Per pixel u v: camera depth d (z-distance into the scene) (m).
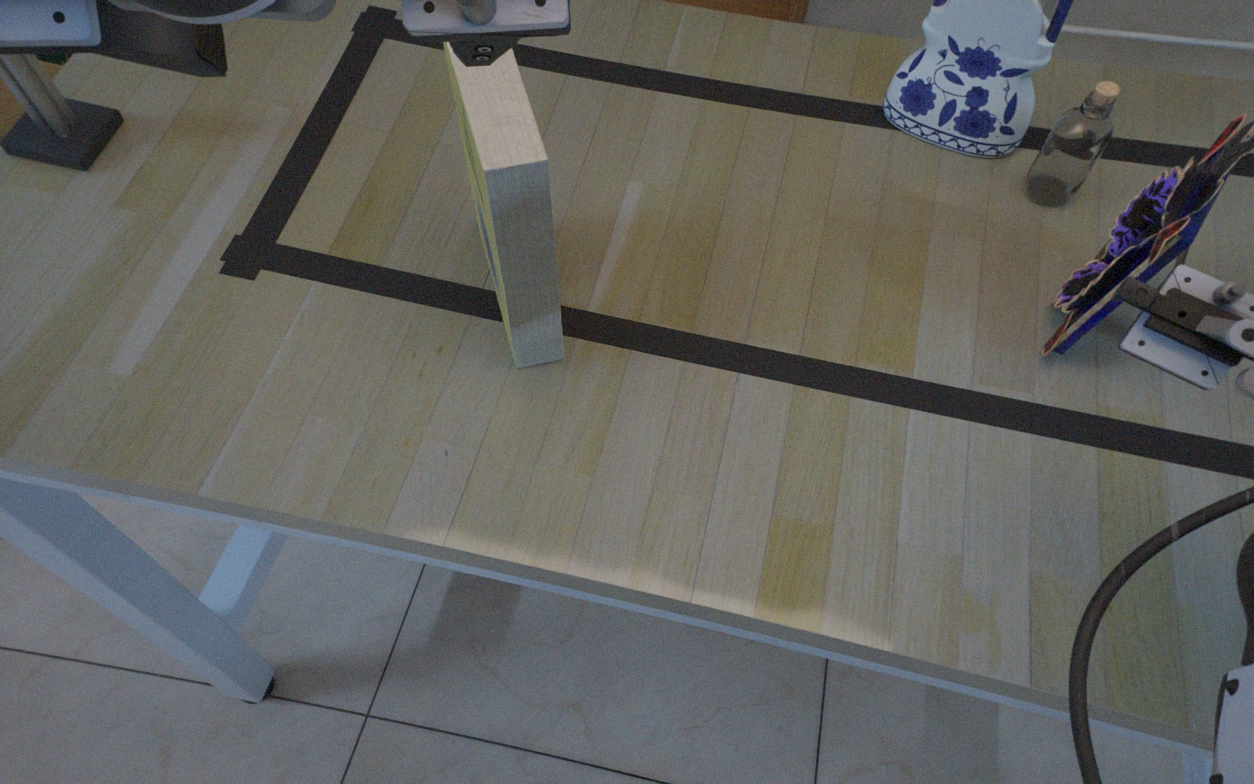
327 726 1.338
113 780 1.304
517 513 0.634
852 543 0.628
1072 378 0.699
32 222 0.748
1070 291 0.708
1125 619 0.609
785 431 0.671
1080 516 0.643
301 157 0.793
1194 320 0.466
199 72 0.329
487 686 1.367
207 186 0.773
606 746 1.329
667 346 0.706
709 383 0.690
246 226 0.754
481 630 1.407
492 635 1.404
